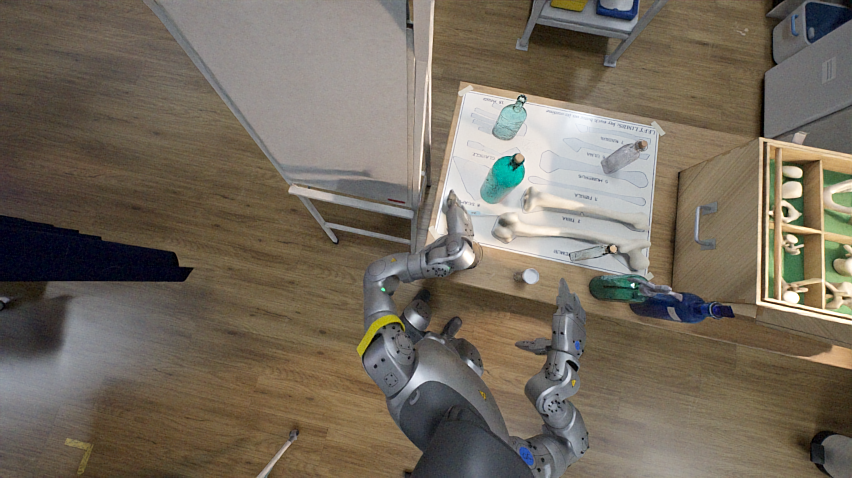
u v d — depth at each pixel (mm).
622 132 861
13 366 1500
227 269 1587
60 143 1712
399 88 504
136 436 1445
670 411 1469
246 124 712
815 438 1441
